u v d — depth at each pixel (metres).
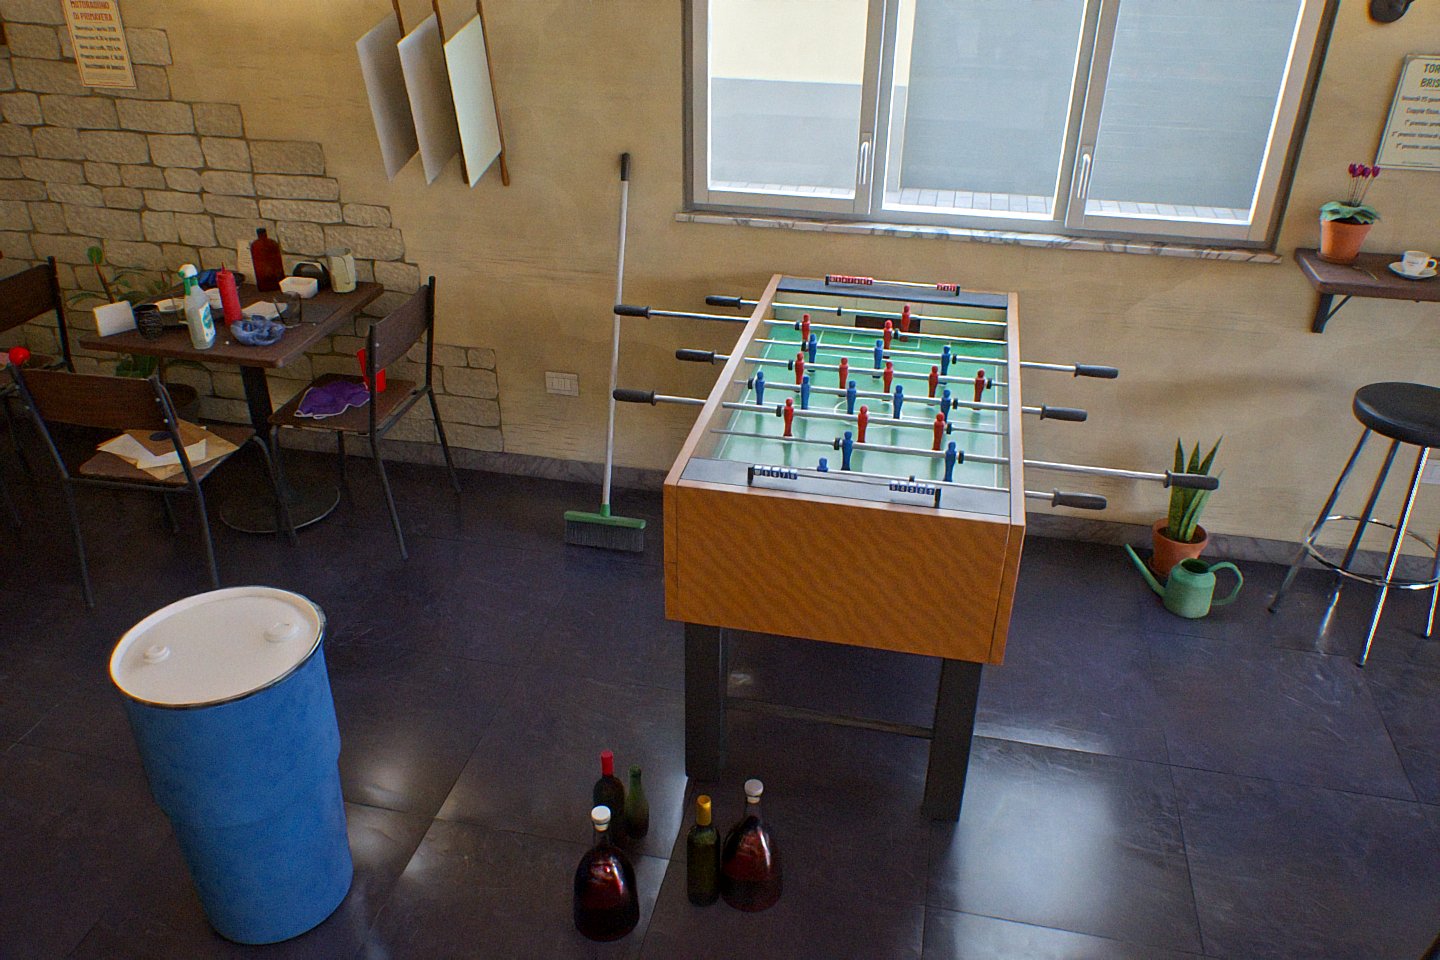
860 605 2.473
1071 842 2.738
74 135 4.006
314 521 3.980
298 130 3.822
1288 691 3.231
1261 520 3.749
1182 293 3.448
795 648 3.390
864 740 3.044
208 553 3.375
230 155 3.913
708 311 3.817
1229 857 2.700
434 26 3.403
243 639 2.285
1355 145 3.151
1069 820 2.799
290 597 2.413
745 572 2.497
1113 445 3.734
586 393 4.075
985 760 2.981
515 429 4.216
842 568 2.436
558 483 4.250
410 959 2.440
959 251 3.534
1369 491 3.621
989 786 2.899
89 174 4.072
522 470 4.289
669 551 2.514
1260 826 2.786
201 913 2.541
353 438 4.390
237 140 3.880
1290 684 3.258
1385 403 3.132
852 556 2.416
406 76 3.262
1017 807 2.836
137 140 3.960
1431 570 3.695
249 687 2.153
